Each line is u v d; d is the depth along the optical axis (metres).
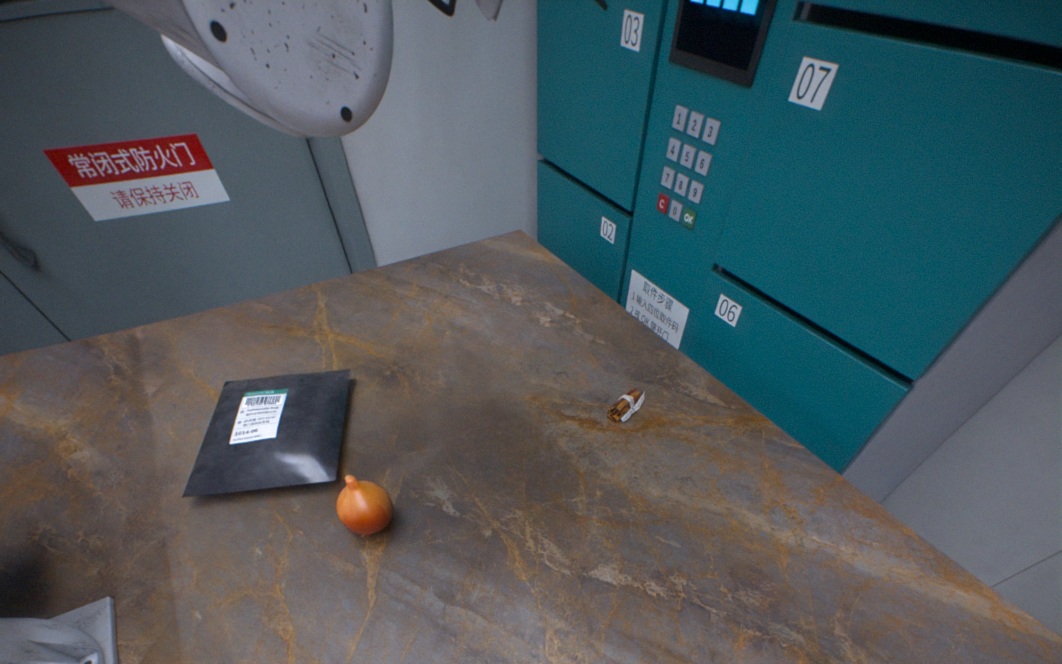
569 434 0.798
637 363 0.909
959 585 0.624
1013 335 0.729
